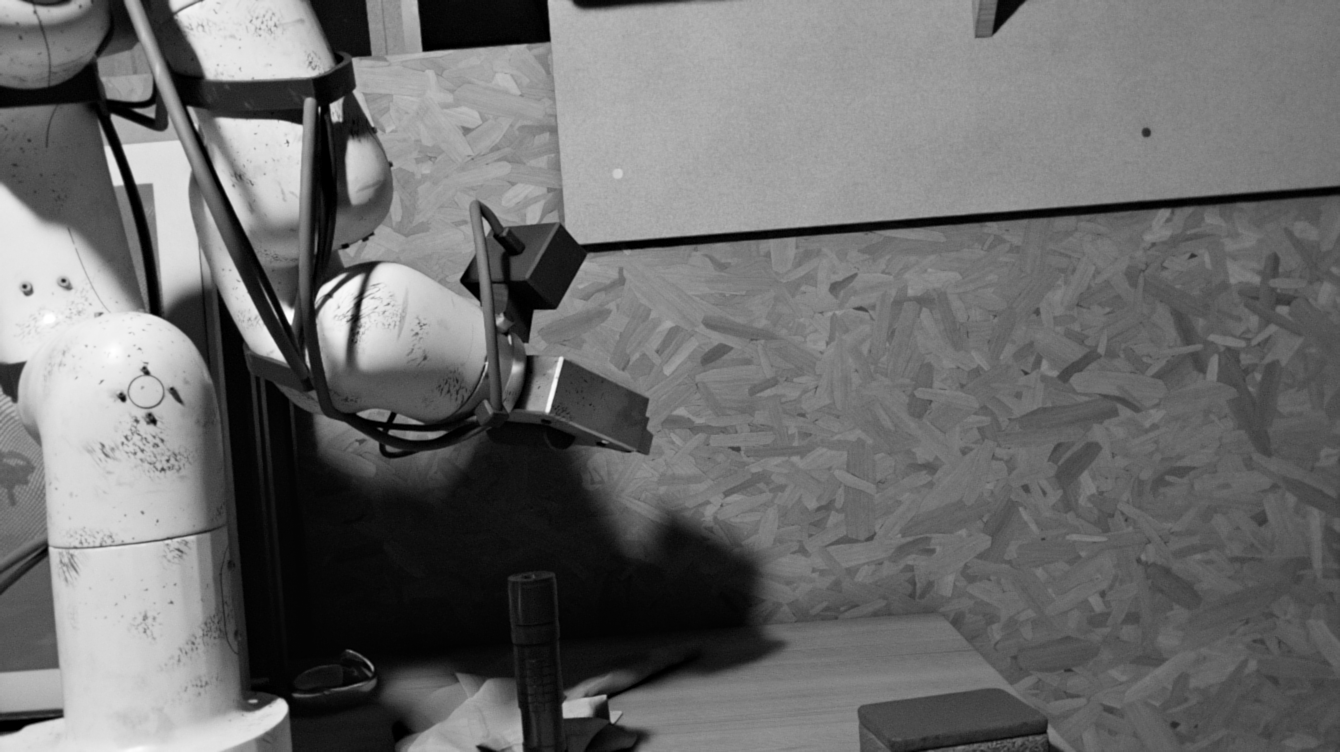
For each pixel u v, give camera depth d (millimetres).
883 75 985
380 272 598
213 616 540
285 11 563
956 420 1005
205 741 526
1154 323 1001
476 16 5007
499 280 680
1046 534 1007
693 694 820
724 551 1011
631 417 698
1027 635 1010
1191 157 984
